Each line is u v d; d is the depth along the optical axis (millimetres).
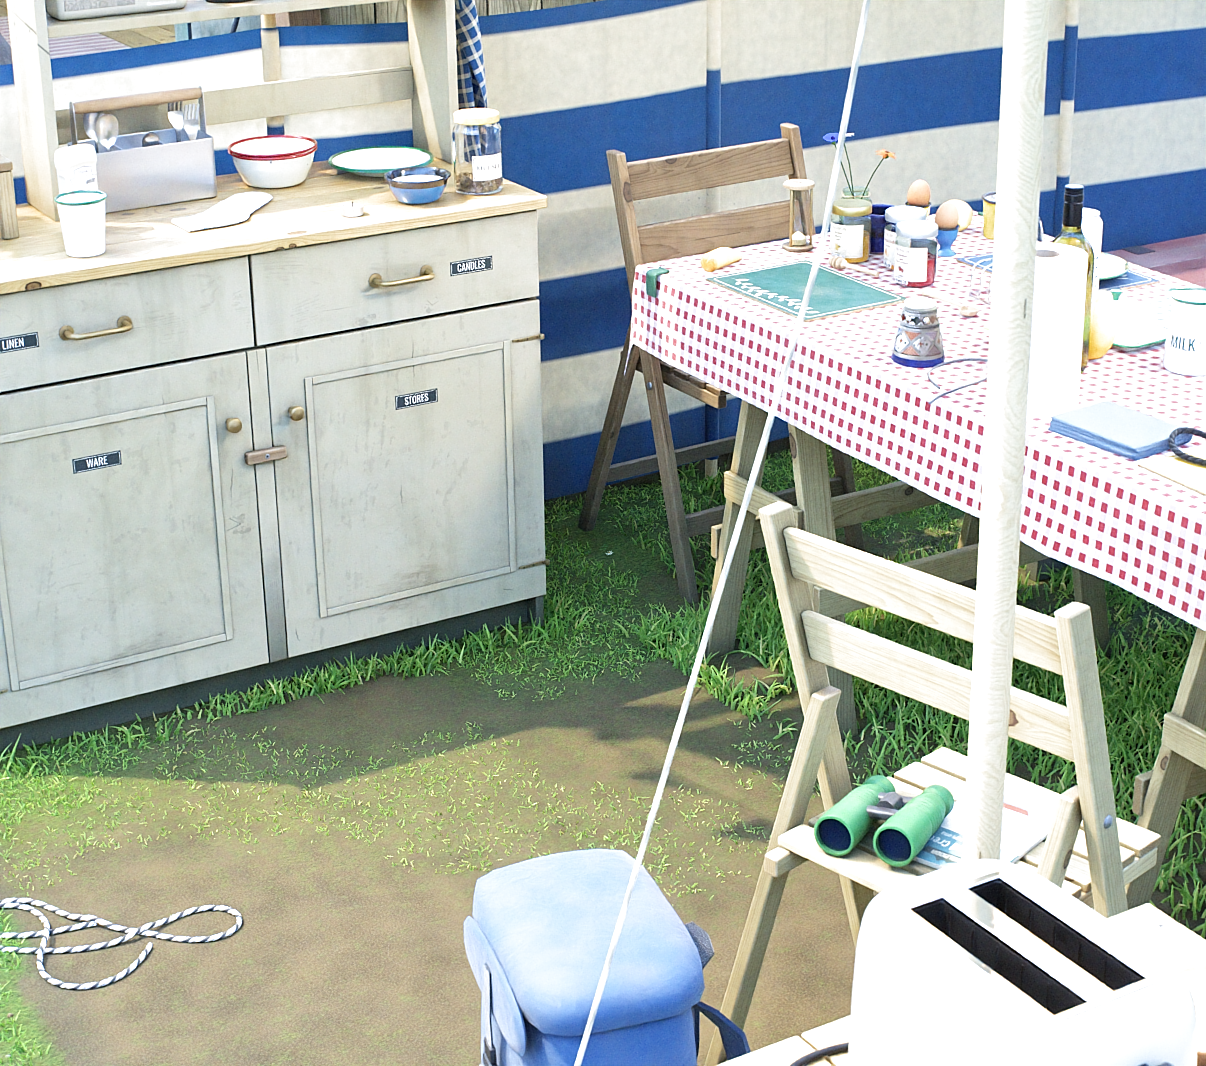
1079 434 3226
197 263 3813
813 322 3773
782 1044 1892
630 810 3763
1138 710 4037
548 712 4098
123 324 3768
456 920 3453
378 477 4125
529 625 4447
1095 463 3148
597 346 4873
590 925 2514
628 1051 2446
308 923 3449
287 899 3514
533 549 4352
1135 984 1629
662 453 4501
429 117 4389
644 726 4043
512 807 3777
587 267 4796
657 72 4747
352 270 3966
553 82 4619
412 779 3870
